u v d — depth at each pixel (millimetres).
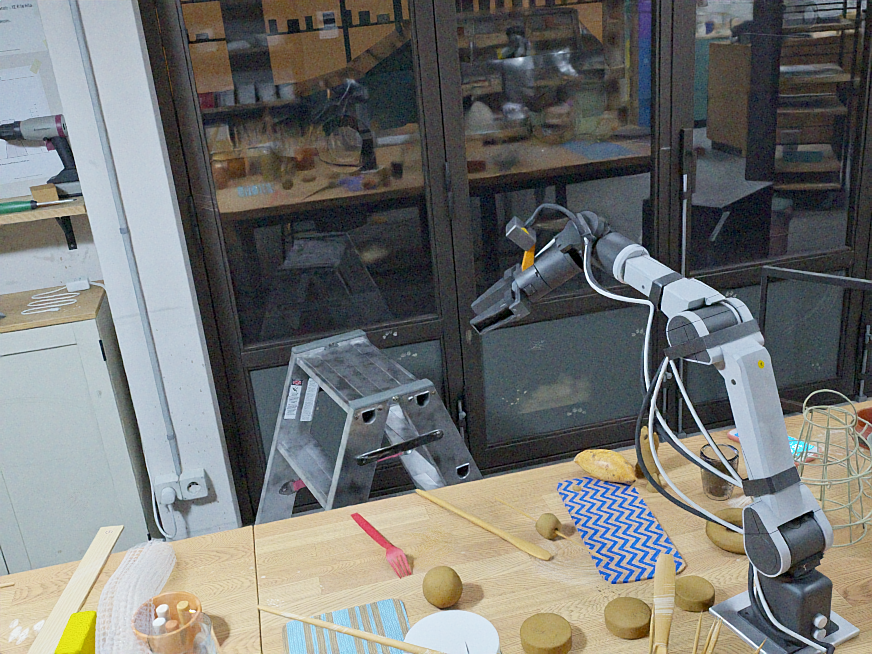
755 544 1087
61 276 2534
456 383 2800
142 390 2387
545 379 2894
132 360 2351
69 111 2103
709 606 1182
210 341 2559
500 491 1502
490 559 1329
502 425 2918
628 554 1304
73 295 2430
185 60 2286
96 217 2202
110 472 2450
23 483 2411
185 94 2315
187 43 2279
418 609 1238
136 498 2495
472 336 2755
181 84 2304
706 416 3074
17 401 2328
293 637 1203
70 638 1170
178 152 2356
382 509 1482
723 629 1149
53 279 2532
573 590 1247
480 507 1462
